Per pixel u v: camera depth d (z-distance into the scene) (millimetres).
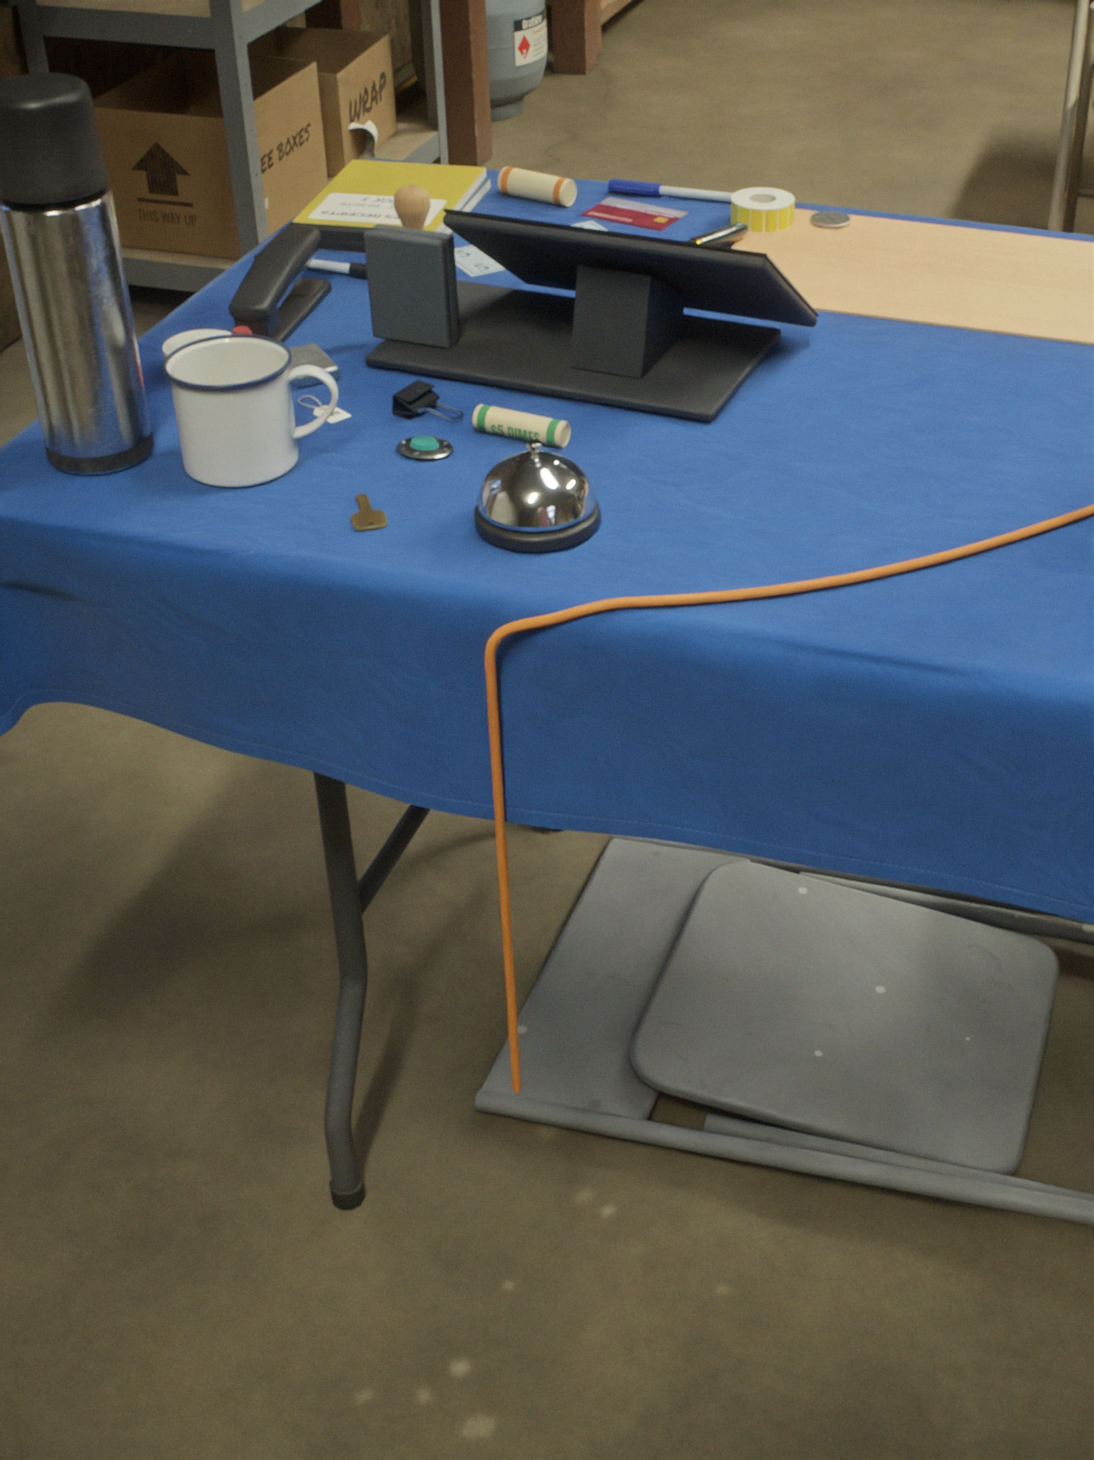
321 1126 1844
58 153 1202
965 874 1228
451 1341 1643
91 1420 1573
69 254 1239
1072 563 1249
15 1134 1830
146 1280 1691
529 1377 1614
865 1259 1719
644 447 1377
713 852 2149
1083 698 1132
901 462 1362
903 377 1478
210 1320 1657
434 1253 1720
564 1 4527
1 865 2159
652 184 1792
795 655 1171
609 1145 1828
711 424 1408
